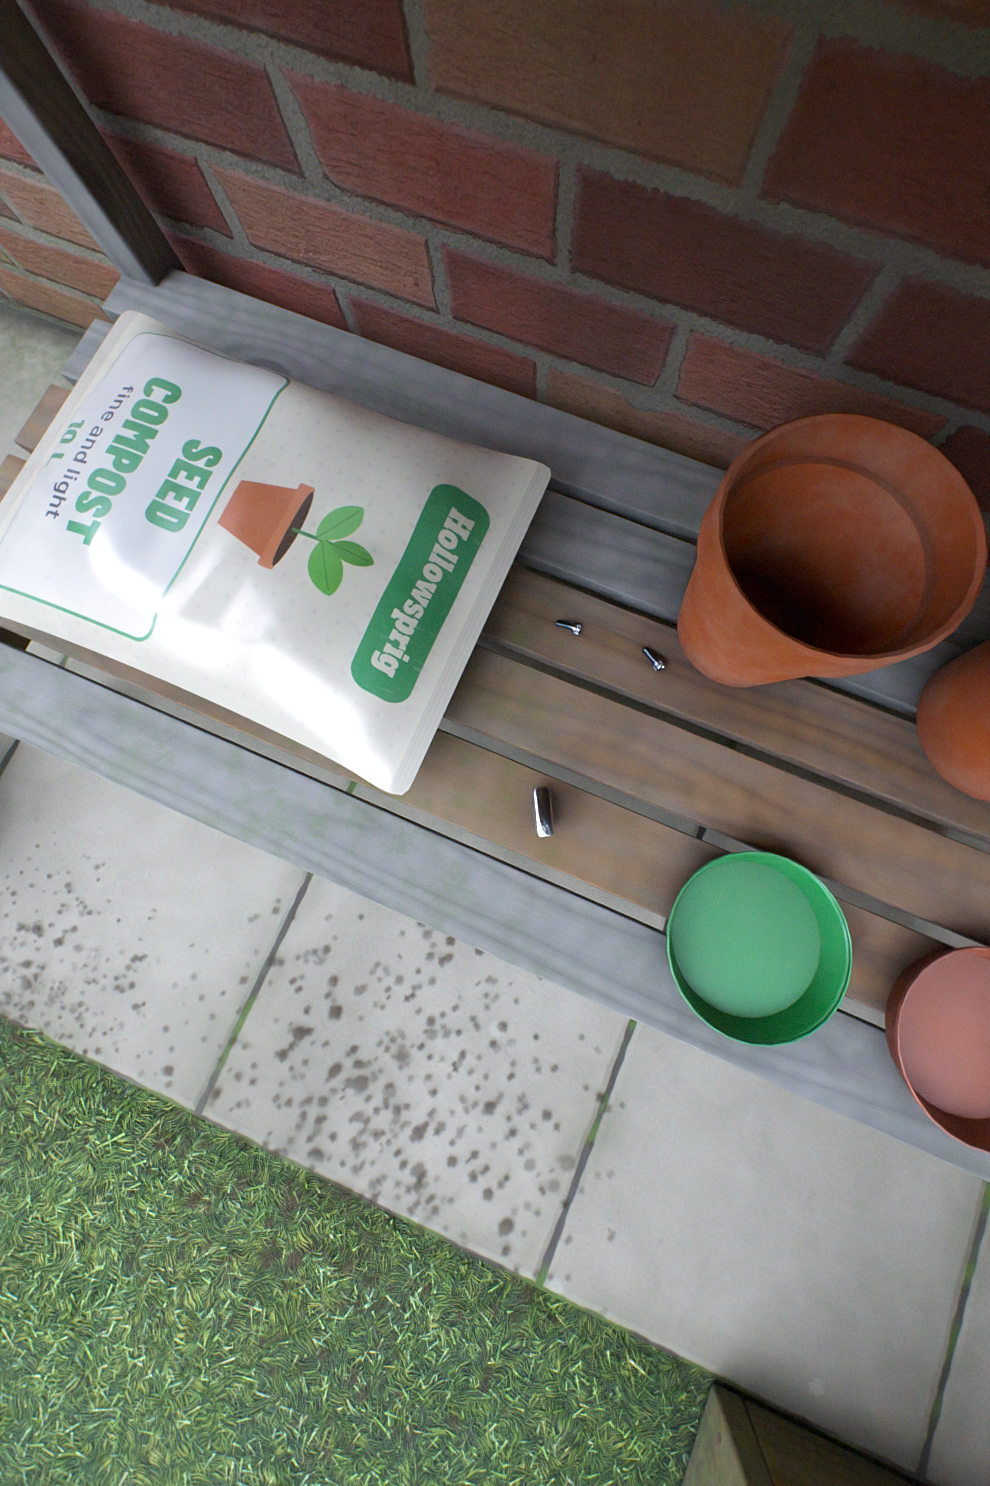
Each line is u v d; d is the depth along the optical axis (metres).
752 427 0.438
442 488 0.361
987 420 0.357
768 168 0.282
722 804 0.397
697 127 0.278
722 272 0.338
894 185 0.268
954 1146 0.357
